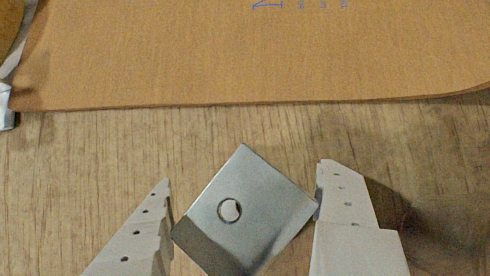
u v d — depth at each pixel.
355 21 0.134
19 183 0.157
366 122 0.126
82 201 0.145
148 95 0.145
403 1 0.131
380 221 0.116
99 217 0.141
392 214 0.115
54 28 0.172
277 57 0.136
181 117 0.145
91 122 0.155
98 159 0.149
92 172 0.148
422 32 0.124
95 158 0.149
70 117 0.159
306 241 0.120
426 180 0.115
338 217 0.072
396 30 0.128
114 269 0.059
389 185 0.118
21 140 0.164
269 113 0.136
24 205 0.153
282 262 0.120
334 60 0.131
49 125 0.161
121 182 0.143
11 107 0.160
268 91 0.133
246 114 0.138
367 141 0.124
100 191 0.144
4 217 0.154
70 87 0.158
